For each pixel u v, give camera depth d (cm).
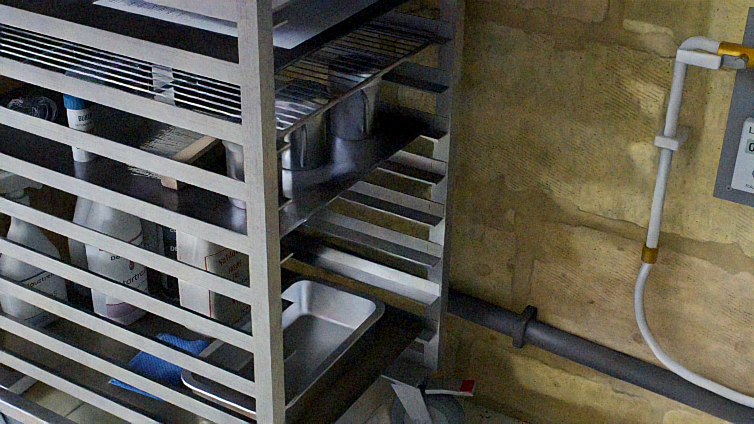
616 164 157.7
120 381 156.7
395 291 168.0
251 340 130.1
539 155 164.2
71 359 162.7
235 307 168.5
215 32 126.4
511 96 162.4
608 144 157.0
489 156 168.9
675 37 145.6
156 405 153.6
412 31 146.4
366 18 131.4
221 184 121.5
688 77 146.7
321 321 171.6
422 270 185.8
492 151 168.2
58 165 142.0
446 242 163.1
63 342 151.6
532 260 173.3
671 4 143.7
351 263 173.8
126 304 168.2
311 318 172.3
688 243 157.7
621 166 157.4
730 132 144.9
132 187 136.9
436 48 165.5
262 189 114.9
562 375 179.8
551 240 169.4
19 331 156.2
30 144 147.3
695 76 146.0
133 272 167.1
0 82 170.3
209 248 159.5
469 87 165.4
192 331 169.4
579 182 162.2
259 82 108.8
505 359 184.6
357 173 141.2
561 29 154.0
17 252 148.1
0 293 164.8
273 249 119.8
